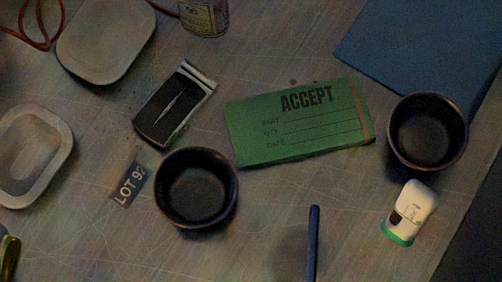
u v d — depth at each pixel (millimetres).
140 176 784
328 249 764
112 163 789
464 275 1656
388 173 784
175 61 818
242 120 787
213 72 814
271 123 786
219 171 772
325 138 781
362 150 790
